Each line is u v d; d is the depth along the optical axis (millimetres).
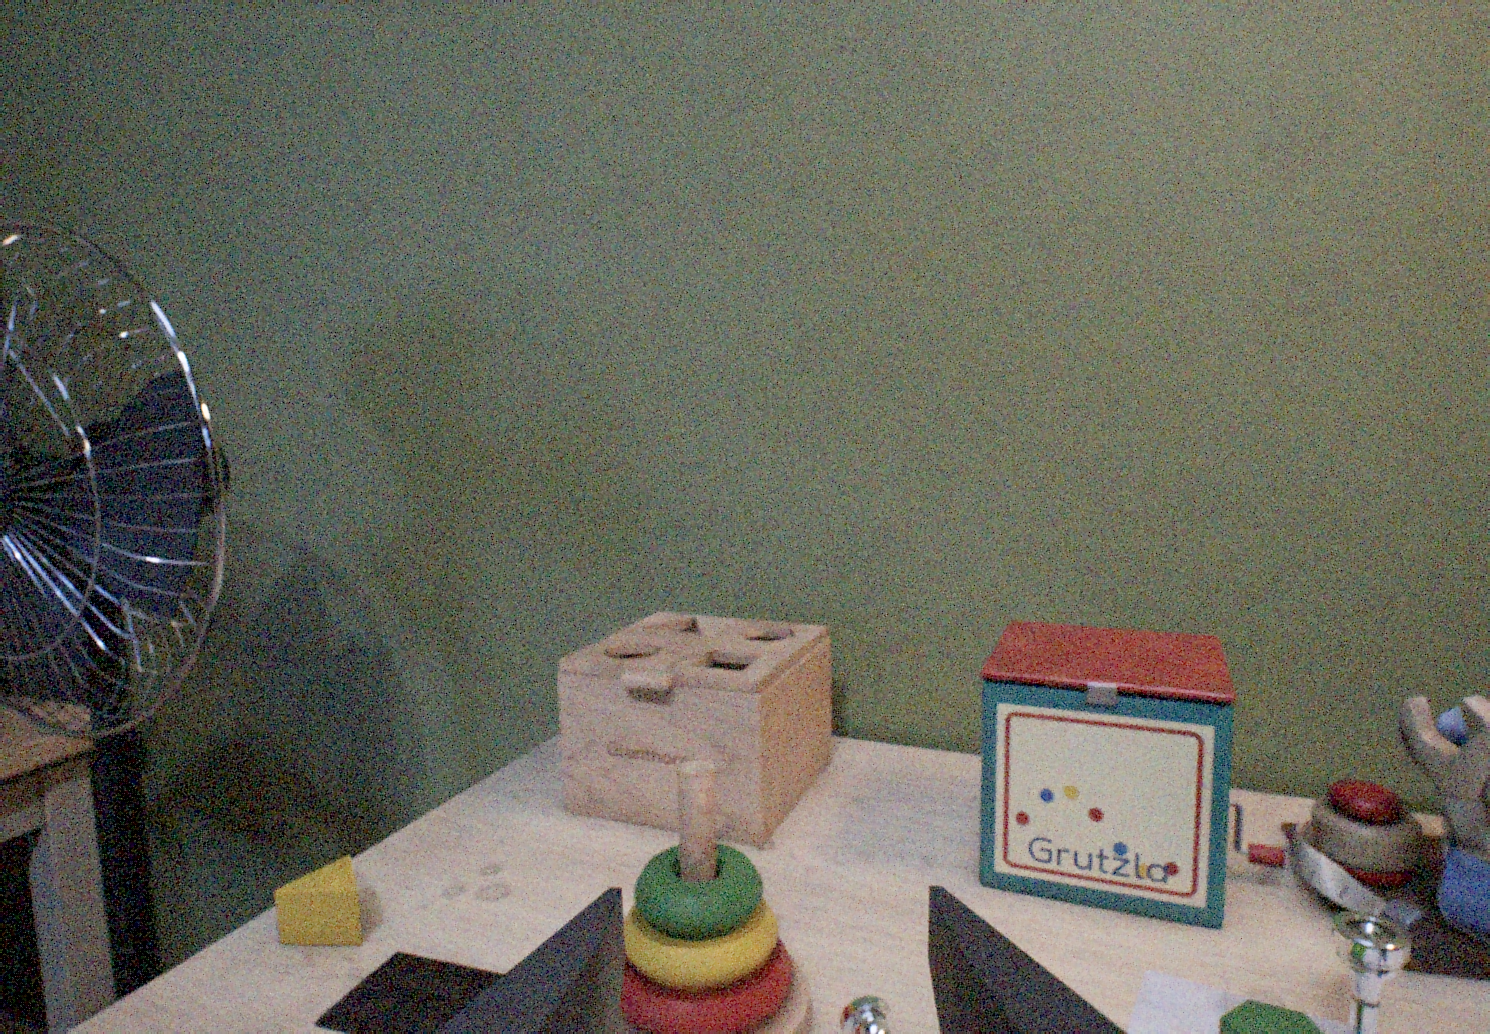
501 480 996
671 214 882
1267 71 686
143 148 1138
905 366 816
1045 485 783
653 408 916
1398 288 673
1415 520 687
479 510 1013
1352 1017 436
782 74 825
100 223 1184
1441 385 670
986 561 810
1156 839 558
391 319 1026
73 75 1169
